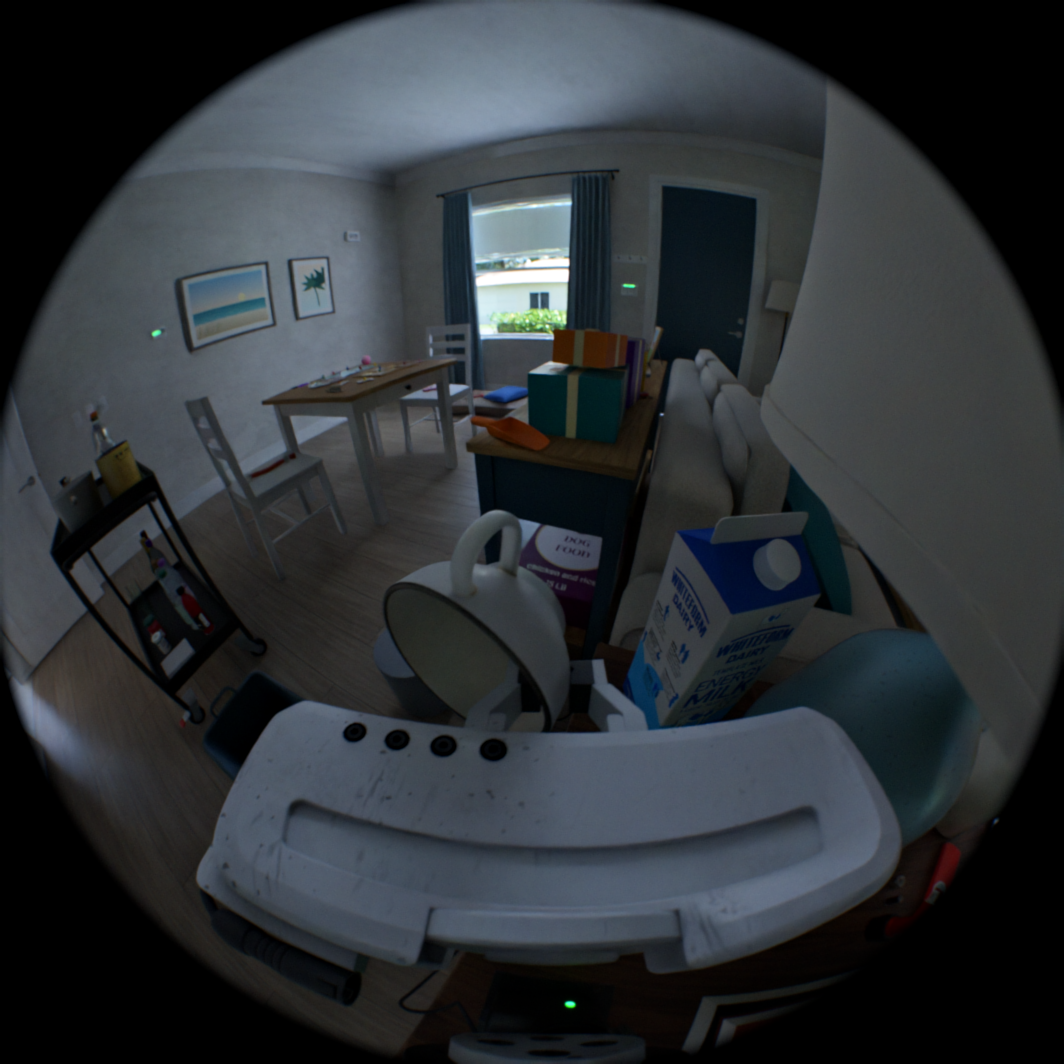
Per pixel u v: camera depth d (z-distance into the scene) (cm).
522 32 53.5
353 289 297.2
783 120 87.4
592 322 306.4
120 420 125.8
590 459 65.3
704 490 52.6
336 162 183.9
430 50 61.9
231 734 69.2
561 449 69.2
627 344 84.2
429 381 187.9
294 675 104.0
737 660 20.9
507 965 13.6
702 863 5.2
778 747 7.7
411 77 86.5
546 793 7.5
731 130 129.2
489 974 12.8
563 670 12.3
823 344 5.6
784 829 5.4
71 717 50.0
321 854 5.1
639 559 66.4
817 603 62.5
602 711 12.1
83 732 49.4
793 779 6.6
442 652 18.0
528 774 8.0
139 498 56.0
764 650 20.9
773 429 8.1
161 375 148.6
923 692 8.5
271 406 259.7
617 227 247.4
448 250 304.2
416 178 260.3
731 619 17.4
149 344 128.8
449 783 7.7
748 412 59.9
